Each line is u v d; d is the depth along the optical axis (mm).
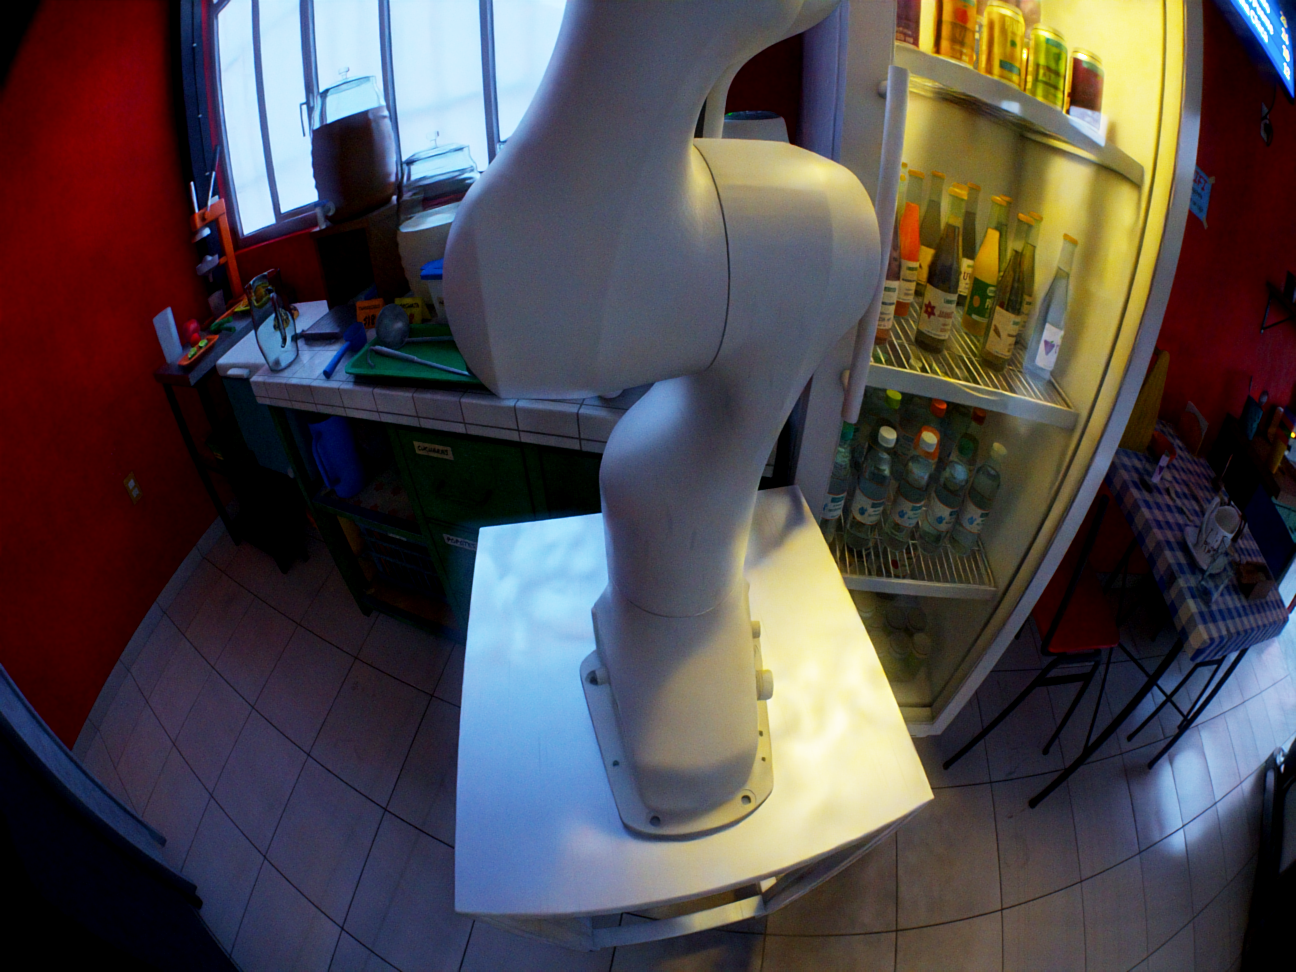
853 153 415
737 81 862
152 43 575
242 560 1466
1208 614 392
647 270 183
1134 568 1227
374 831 874
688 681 325
